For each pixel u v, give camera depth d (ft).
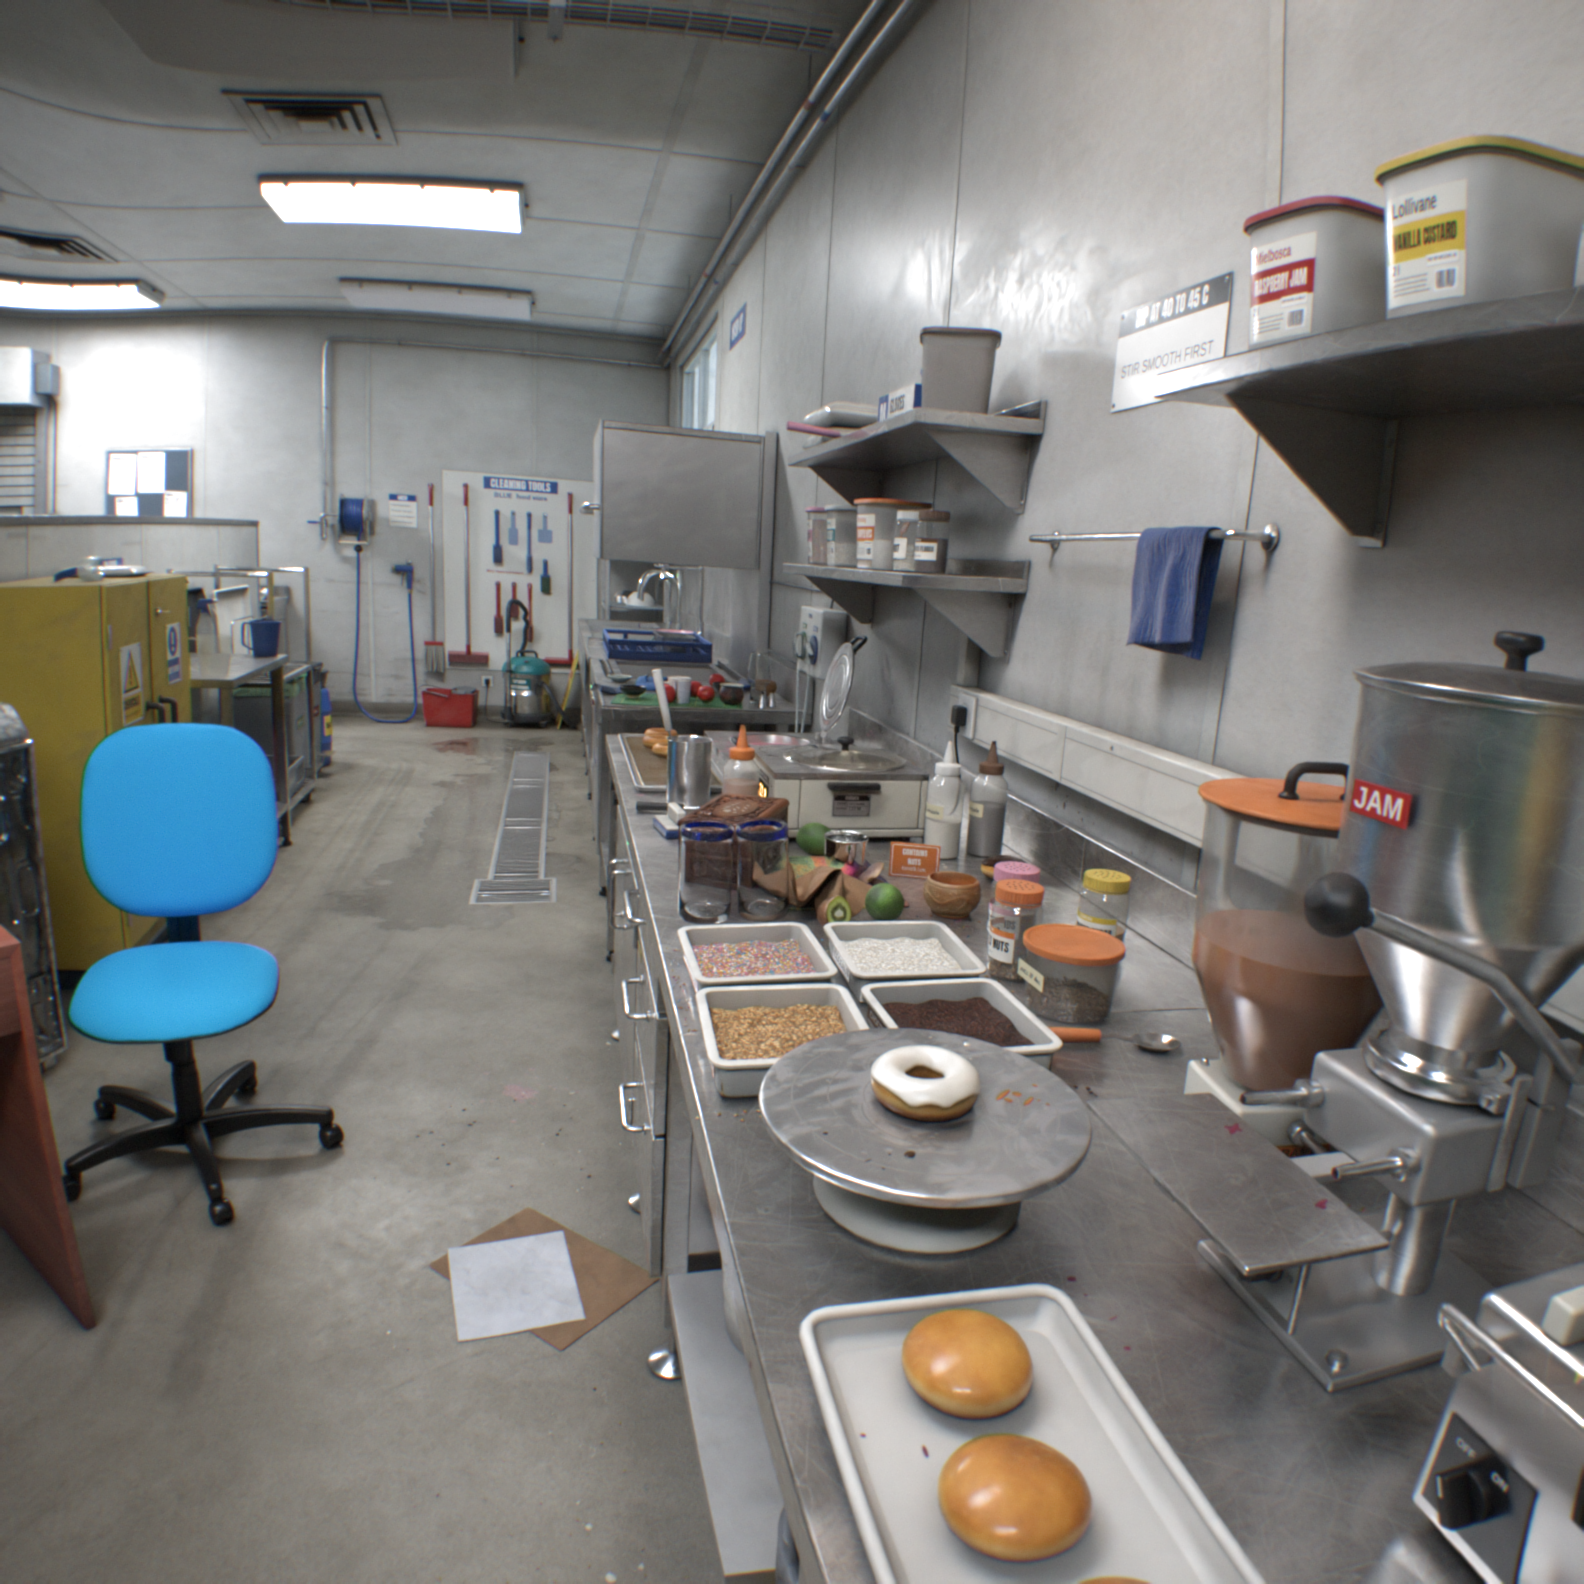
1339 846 2.414
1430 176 2.553
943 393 6.380
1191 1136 2.473
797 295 12.919
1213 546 4.492
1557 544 3.009
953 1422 2.119
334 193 14.921
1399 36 3.428
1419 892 2.161
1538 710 1.967
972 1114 2.811
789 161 12.436
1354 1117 2.445
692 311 22.978
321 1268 6.759
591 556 27.944
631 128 13.209
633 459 13.577
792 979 4.000
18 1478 4.837
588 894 14.544
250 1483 4.911
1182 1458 2.045
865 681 9.997
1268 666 4.351
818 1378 2.125
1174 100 4.915
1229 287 4.566
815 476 11.955
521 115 12.742
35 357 22.761
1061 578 6.123
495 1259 7.023
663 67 11.277
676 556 13.975
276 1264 6.731
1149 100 5.137
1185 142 4.854
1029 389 6.562
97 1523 4.617
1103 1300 2.534
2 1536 4.610
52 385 23.073
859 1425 2.098
